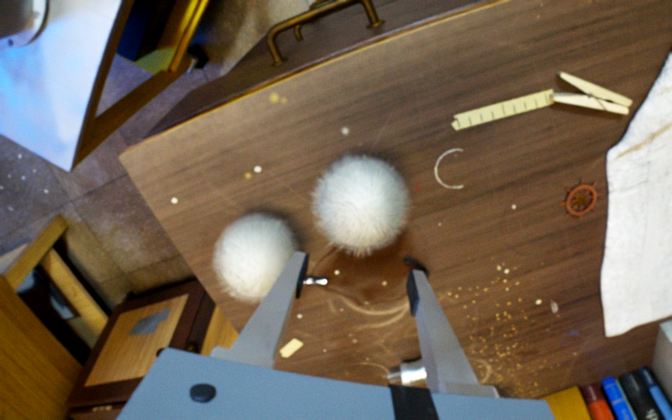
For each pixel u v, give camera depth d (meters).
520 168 0.367
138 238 1.319
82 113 0.482
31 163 1.182
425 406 0.110
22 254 1.092
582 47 0.310
